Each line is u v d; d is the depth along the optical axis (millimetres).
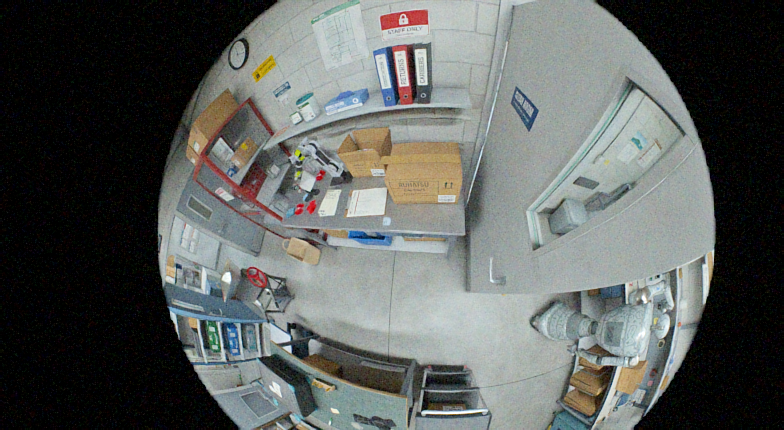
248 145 531
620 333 378
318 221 966
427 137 1075
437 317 1555
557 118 279
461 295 1640
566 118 245
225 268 663
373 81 622
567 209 1501
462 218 958
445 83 664
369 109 589
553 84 237
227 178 387
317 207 1011
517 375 1223
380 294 1644
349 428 434
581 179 1191
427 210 980
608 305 1231
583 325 813
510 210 668
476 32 335
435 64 547
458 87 683
